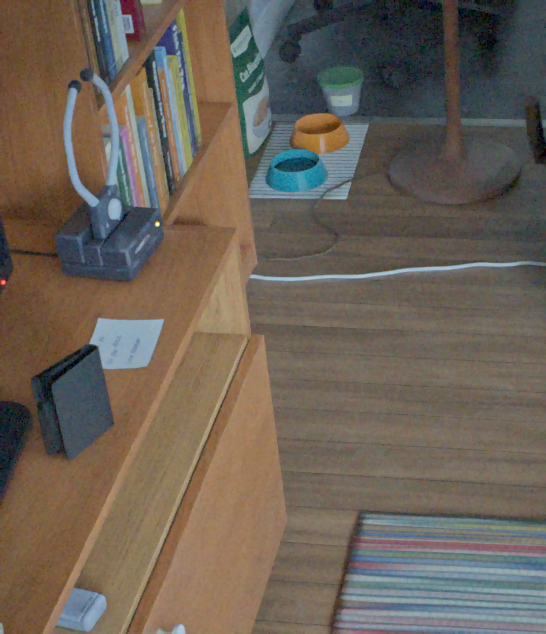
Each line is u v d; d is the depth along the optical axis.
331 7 3.960
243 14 3.274
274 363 2.678
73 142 2.002
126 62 2.127
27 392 1.668
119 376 1.684
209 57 2.603
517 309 2.779
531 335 2.707
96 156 2.009
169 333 1.750
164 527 1.714
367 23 3.927
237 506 1.952
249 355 2.004
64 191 2.052
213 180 2.754
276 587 2.207
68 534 1.468
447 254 2.953
